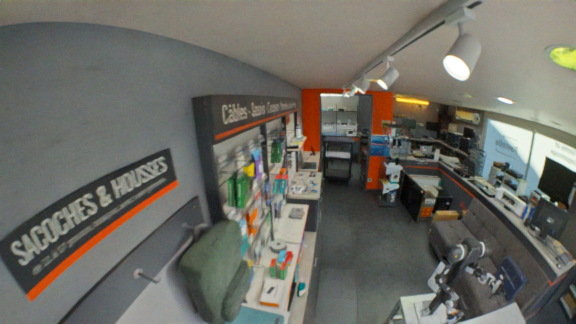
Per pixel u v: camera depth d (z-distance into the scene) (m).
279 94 1.922
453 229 1.971
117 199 0.373
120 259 0.371
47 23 0.101
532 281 0.558
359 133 5.876
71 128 0.242
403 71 1.126
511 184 2.049
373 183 4.039
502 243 1.186
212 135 0.662
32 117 0.146
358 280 2.024
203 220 0.738
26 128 0.137
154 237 0.483
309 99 3.710
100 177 0.329
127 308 0.344
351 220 3.201
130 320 0.354
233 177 0.811
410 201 3.023
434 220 2.413
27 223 0.142
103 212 0.331
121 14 0.237
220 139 0.697
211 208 0.792
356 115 5.918
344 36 0.601
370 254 2.398
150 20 0.319
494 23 0.163
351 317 1.582
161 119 0.514
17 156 0.125
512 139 2.144
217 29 0.494
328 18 0.449
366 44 0.667
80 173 0.276
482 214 1.678
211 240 0.593
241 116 0.860
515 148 2.072
